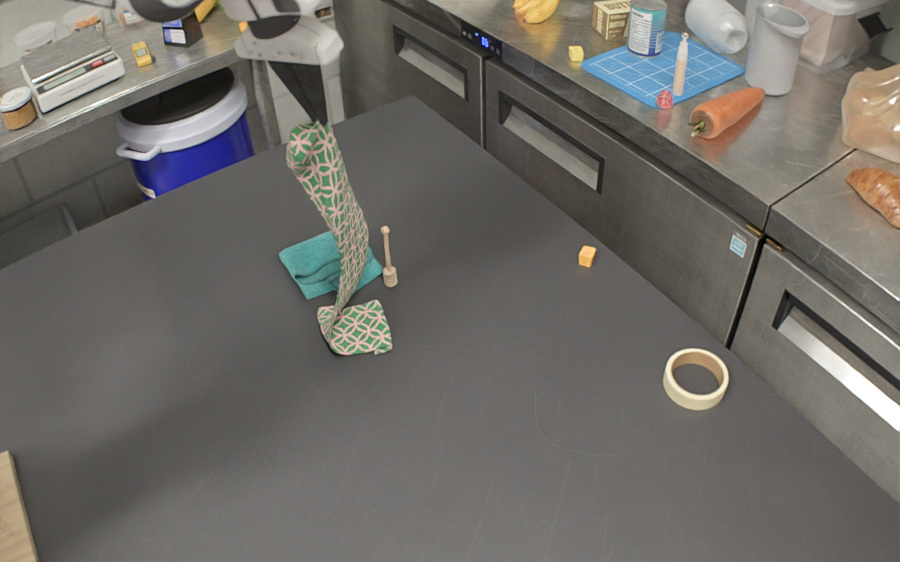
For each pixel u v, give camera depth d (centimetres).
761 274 117.0
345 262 103.1
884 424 103.7
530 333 107.6
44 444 95.1
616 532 84.0
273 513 87.8
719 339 133.1
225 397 101.1
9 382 103.6
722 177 115.3
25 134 136.9
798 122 126.3
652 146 126.9
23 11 164.1
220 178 139.1
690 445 92.1
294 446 95.0
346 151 143.2
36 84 142.9
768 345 122.0
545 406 98.1
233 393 101.6
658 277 141.8
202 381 103.3
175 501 88.9
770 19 130.8
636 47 142.3
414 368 103.8
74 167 199.3
